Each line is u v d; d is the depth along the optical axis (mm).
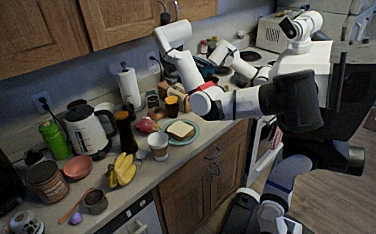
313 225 1647
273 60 1835
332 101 673
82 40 806
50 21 697
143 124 1106
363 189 1872
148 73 1475
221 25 1800
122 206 843
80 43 805
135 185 904
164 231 1255
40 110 1087
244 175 1811
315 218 1689
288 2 2120
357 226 1629
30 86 1020
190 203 1304
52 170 801
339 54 657
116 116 1104
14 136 1036
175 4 957
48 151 1075
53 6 687
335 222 1658
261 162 1826
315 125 550
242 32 1930
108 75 1277
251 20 2071
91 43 816
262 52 1978
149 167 977
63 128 1086
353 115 665
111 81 1305
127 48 1293
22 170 984
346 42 725
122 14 853
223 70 1685
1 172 905
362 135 2396
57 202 844
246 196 1584
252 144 1555
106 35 841
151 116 1227
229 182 1622
